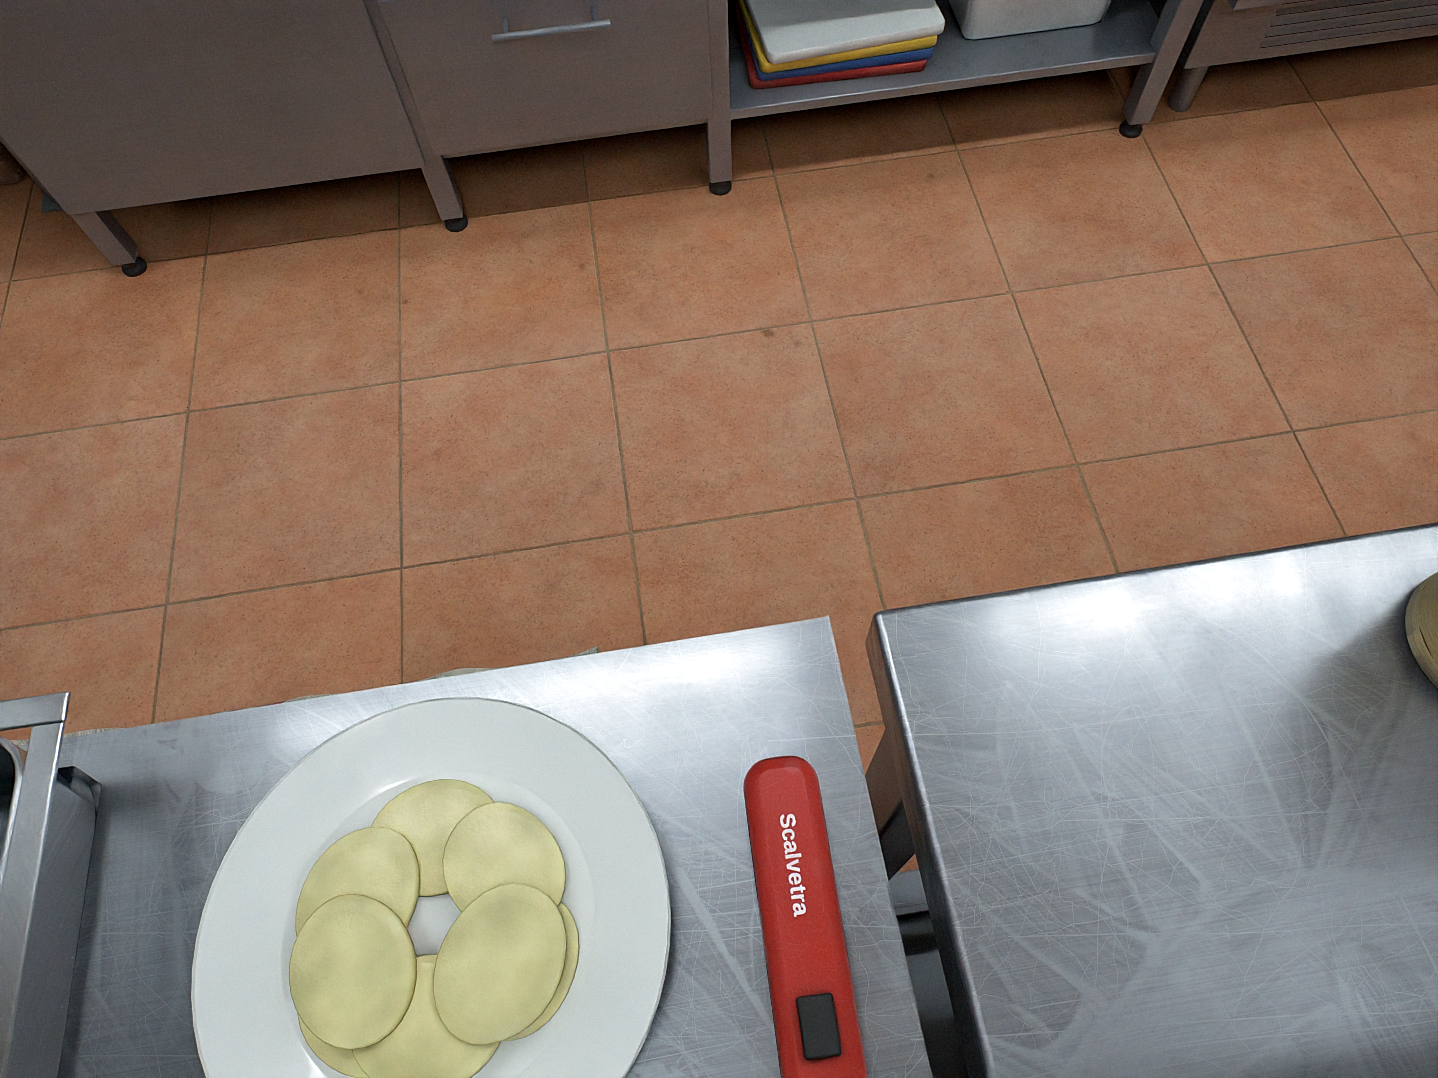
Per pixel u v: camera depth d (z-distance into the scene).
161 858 0.393
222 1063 0.345
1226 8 1.577
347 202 1.759
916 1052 0.353
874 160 1.767
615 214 1.726
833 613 1.366
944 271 1.643
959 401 1.522
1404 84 1.815
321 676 1.347
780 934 0.352
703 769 0.402
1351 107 1.791
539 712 0.398
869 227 1.693
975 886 0.378
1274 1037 0.352
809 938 0.351
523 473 1.487
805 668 0.421
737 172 1.763
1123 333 1.573
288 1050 0.351
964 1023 0.373
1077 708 0.409
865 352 1.571
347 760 0.395
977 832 0.388
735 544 1.420
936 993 0.954
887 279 1.639
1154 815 0.389
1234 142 1.760
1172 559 1.388
